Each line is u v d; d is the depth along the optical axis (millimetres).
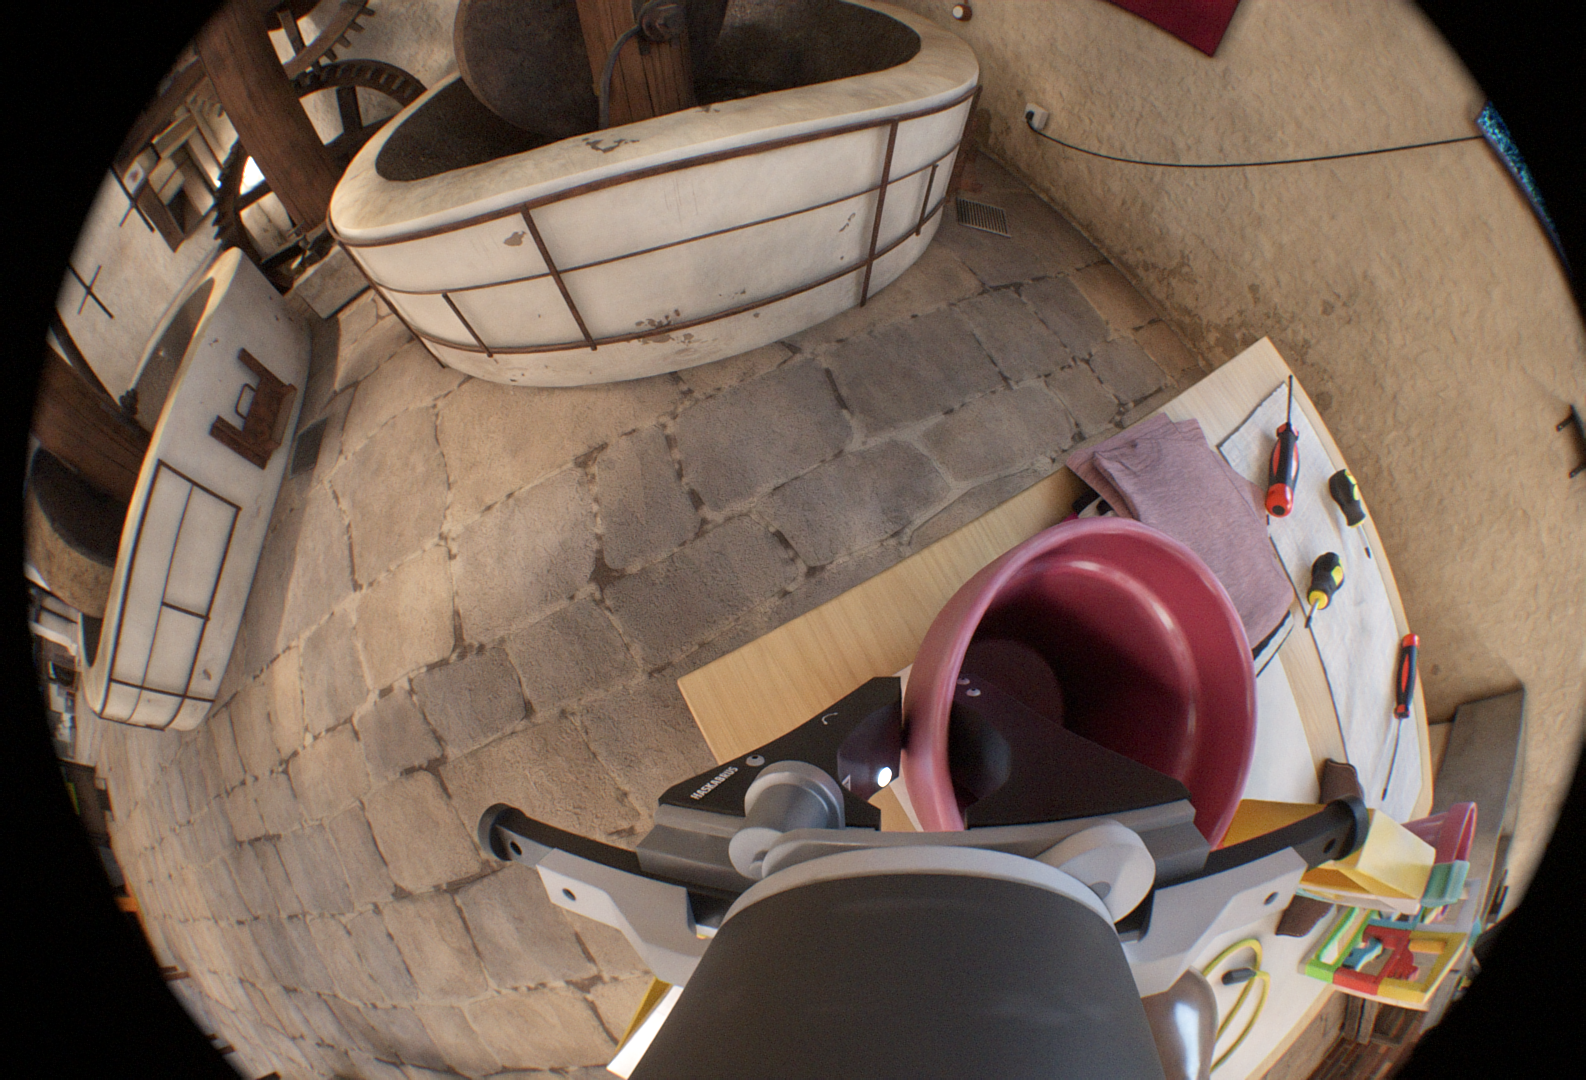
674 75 1042
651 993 464
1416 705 232
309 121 573
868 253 1091
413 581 928
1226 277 1047
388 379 1123
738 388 1138
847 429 1116
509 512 1004
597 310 896
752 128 631
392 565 938
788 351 1185
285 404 958
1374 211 431
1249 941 167
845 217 922
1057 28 930
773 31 1350
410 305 840
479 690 865
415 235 579
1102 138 1143
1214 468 280
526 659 898
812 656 245
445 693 852
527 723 857
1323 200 574
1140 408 1208
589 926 712
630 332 986
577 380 1107
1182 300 1260
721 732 229
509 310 842
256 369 796
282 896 506
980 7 1088
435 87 928
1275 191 708
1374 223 452
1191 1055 80
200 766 554
